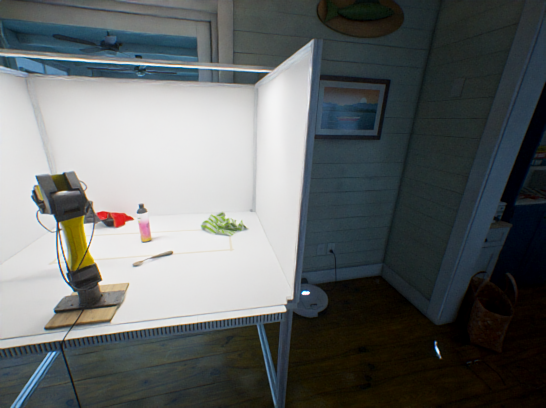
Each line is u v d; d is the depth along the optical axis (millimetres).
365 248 2279
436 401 1337
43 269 1031
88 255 788
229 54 1495
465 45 1547
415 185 1969
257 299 890
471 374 1486
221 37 1456
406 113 1914
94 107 1352
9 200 1116
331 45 1627
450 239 1684
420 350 1627
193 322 786
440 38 1703
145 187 1547
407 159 2033
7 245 1098
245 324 830
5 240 1089
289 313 904
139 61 930
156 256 1117
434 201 1810
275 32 1528
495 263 2042
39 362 1493
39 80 1268
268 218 1310
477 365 1542
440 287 1777
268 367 1268
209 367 1480
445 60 1675
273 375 1230
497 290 1811
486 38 1435
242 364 1504
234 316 814
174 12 1383
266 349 1376
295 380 1419
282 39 1550
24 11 1265
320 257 2197
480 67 1471
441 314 1803
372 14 1542
